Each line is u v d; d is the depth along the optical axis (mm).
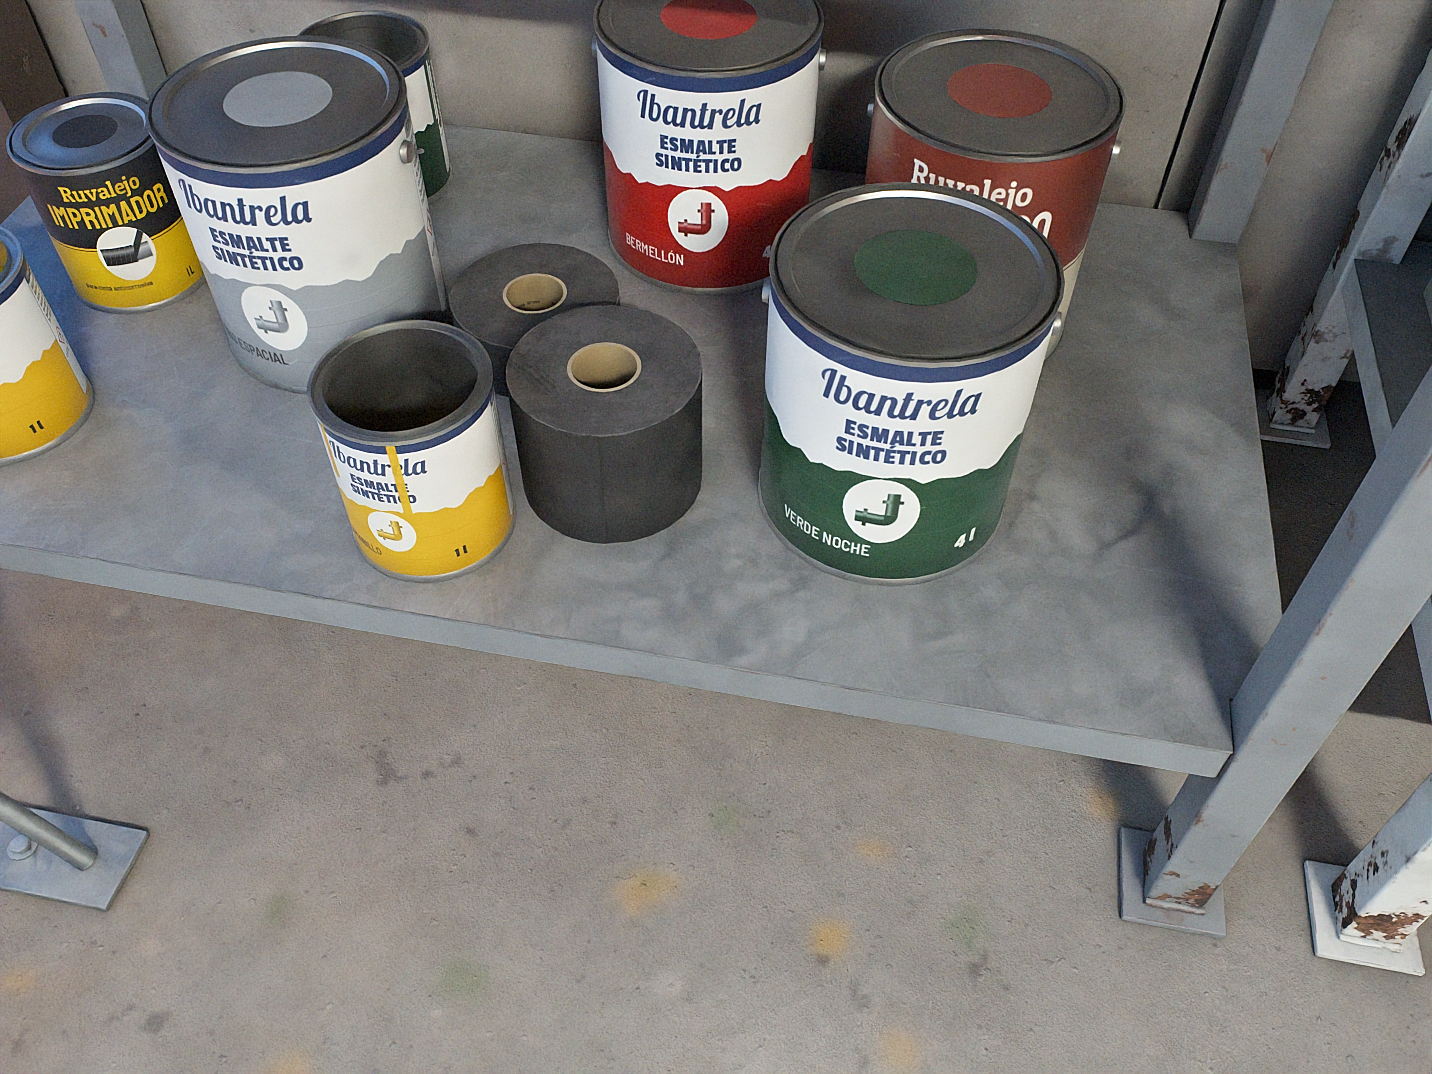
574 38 1071
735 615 774
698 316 966
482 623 768
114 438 871
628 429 740
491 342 867
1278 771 714
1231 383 921
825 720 959
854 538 763
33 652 993
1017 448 758
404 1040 797
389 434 699
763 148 896
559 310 891
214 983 820
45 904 855
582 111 1123
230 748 937
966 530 770
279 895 861
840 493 740
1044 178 790
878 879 873
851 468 720
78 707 960
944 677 745
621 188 948
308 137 786
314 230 801
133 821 897
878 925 851
